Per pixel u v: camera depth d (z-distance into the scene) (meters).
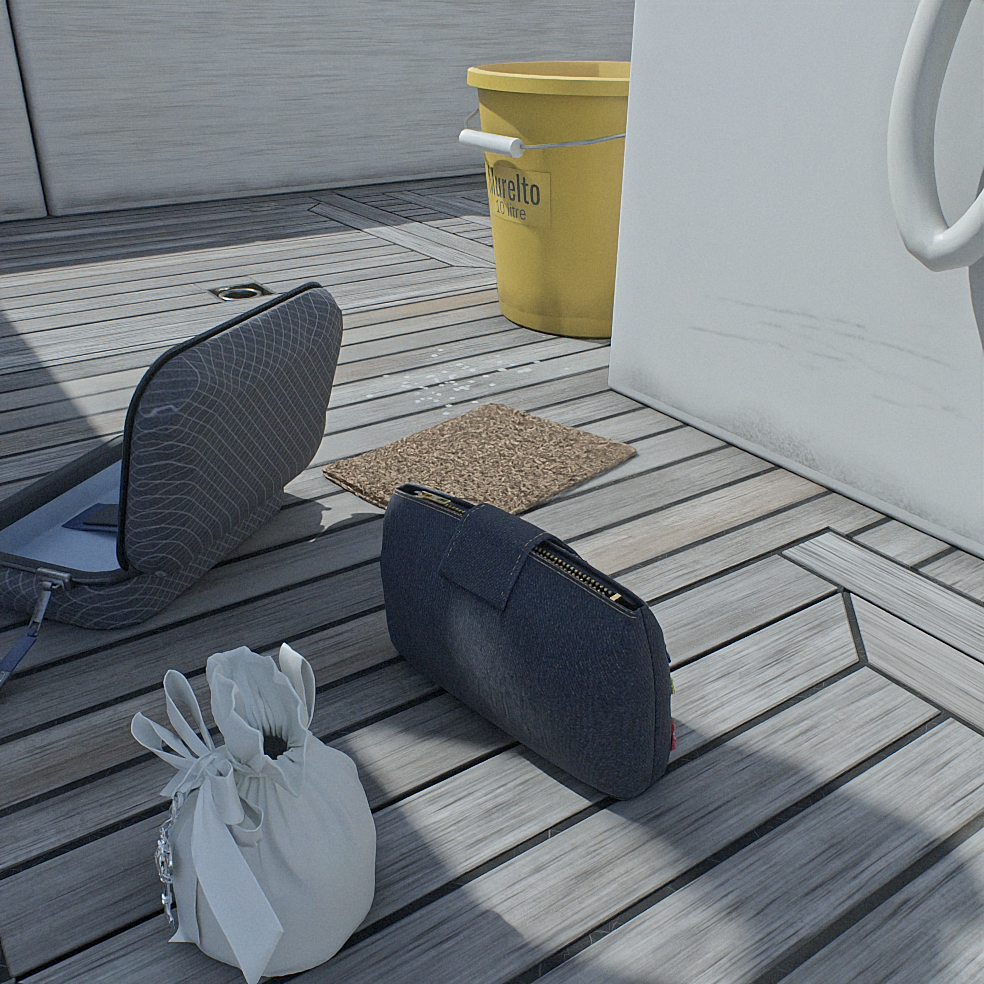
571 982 0.357
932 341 0.617
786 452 0.740
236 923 0.306
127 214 1.612
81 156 1.577
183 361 0.473
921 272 0.612
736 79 0.692
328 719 0.486
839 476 0.704
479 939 0.373
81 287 1.208
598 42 2.058
